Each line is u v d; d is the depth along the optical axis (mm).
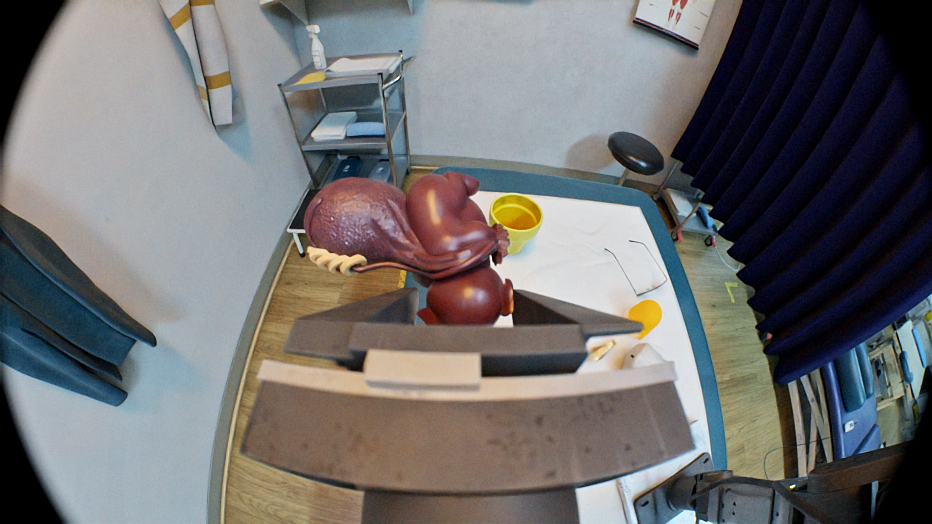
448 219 146
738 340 1242
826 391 628
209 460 691
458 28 1107
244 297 1066
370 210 141
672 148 1536
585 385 55
